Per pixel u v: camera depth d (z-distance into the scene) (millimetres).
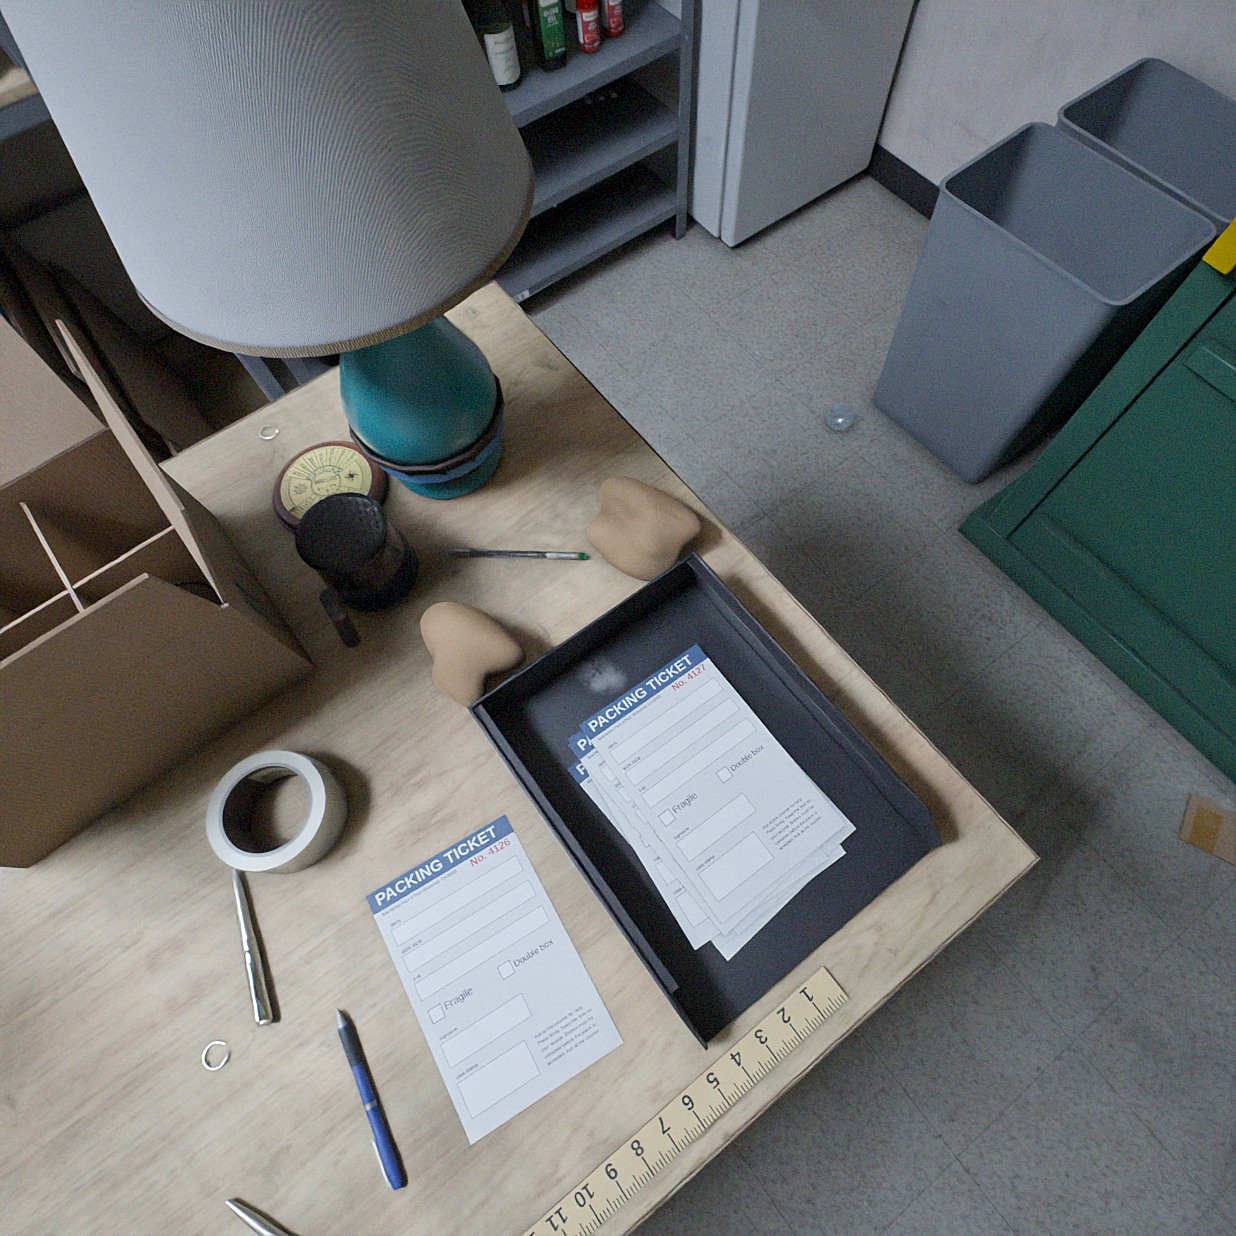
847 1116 1324
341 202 411
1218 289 1010
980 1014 1379
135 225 425
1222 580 1274
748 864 635
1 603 717
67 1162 580
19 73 974
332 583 682
